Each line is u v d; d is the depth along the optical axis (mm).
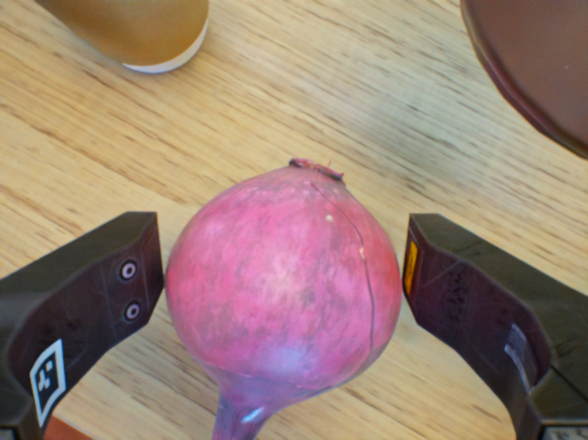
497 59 71
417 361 184
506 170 192
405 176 192
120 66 196
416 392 183
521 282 103
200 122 194
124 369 184
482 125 194
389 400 183
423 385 183
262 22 198
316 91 195
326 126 194
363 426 182
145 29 149
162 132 193
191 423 182
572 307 94
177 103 195
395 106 195
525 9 69
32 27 198
